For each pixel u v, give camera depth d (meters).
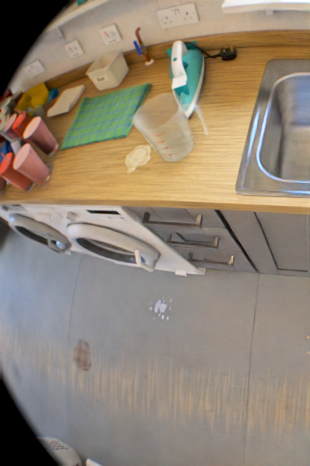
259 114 0.748
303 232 0.882
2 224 1.657
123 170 0.699
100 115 0.773
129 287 1.500
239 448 1.215
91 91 0.845
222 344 1.408
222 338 1.419
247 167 0.690
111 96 0.798
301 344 1.413
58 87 0.895
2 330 1.330
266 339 1.420
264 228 0.875
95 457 1.099
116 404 1.256
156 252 1.133
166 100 0.786
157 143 0.725
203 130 0.734
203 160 0.700
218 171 0.688
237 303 1.481
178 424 1.246
